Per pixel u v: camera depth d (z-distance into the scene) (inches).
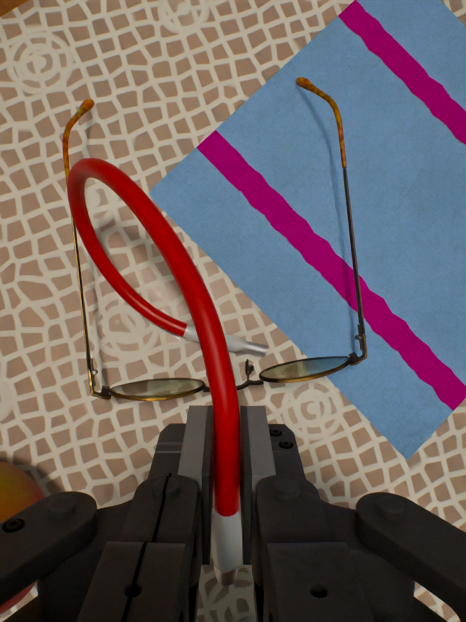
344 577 2.82
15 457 9.70
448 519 10.24
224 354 5.29
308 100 10.52
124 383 9.92
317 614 2.58
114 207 10.12
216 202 10.25
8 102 10.10
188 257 5.71
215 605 9.79
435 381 10.35
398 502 3.71
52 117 10.14
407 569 3.34
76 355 9.89
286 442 5.01
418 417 10.28
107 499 9.78
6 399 9.74
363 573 3.61
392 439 10.21
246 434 4.87
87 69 10.27
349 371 10.23
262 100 10.45
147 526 3.53
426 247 10.51
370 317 10.33
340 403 10.21
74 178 7.63
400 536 3.44
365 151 10.54
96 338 9.94
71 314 9.93
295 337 10.20
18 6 10.25
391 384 10.28
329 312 10.28
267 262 10.25
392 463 10.21
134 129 10.27
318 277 10.31
